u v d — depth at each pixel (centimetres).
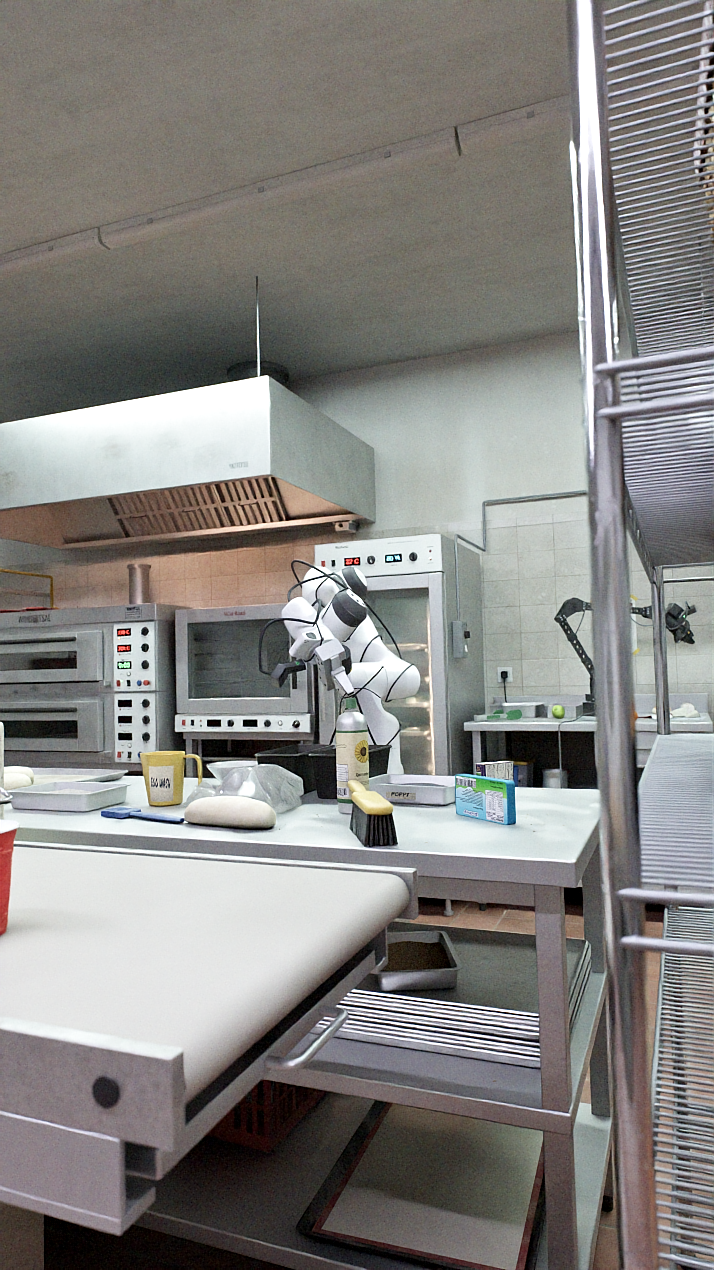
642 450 73.9
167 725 432.2
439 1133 166.5
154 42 234.7
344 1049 141.8
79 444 402.0
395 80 252.4
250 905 91.7
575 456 443.0
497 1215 141.1
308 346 456.7
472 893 127.3
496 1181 150.5
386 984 148.1
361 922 88.7
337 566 400.6
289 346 456.0
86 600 564.1
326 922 84.9
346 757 159.6
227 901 93.5
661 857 59.4
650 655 424.6
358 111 265.9
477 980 153.0
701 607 416.3
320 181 293.6
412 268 371.0
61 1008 64.4
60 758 447.9
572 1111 120.6
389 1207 144.0
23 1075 59.3
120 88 252.7
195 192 308.2
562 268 374.7
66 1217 57.4
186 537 520.9
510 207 323.8
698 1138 82.2
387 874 103.9
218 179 300.5
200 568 530.3
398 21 229.4
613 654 52.1
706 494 93.8
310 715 402.5
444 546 386.1
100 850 122.0
